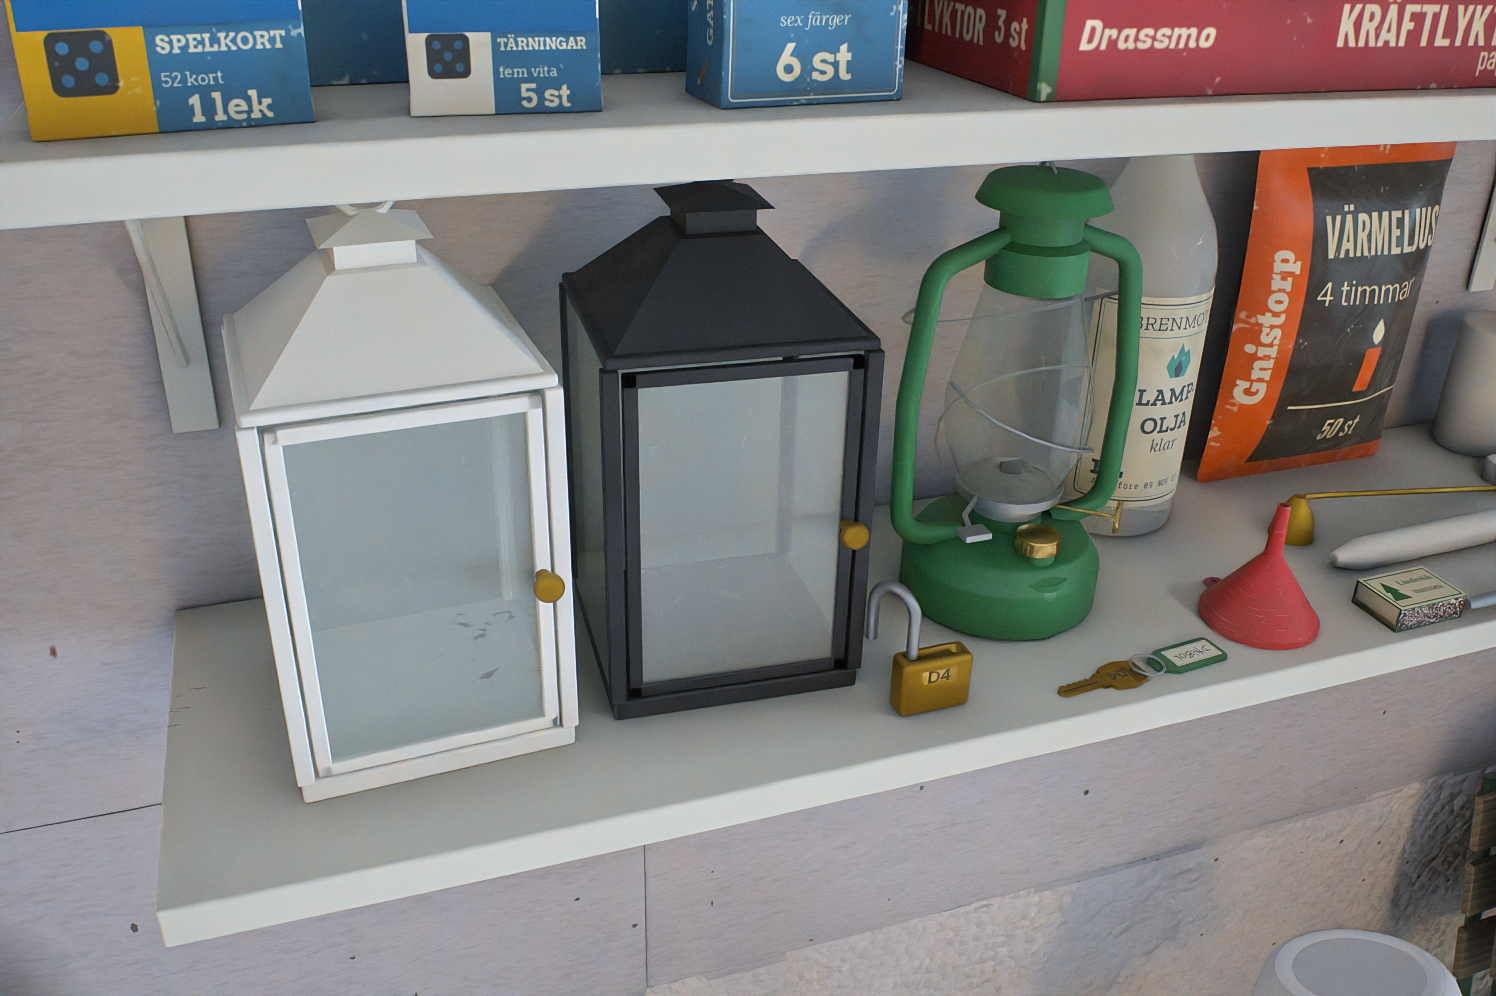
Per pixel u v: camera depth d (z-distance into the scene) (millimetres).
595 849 592
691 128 458
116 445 685
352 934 884
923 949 1105
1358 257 835
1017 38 520
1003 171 666
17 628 710
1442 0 565
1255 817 1184
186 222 648
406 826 579
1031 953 1161
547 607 593
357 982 905
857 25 490
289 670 554
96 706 746
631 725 649
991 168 792
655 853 947
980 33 546
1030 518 732
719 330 582
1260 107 537
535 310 732
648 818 594
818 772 620
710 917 997
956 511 762
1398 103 561
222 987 867
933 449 871
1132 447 804
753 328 586
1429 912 1385
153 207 409
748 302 590
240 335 575
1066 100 519
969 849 1065
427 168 433
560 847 584
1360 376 875
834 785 626
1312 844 1242
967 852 1066
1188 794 1134
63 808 768
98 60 411
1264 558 732
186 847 562
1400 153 839
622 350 569
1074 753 1057
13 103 598
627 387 570
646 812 593
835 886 1029
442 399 530
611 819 588
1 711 727
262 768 611
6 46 586
